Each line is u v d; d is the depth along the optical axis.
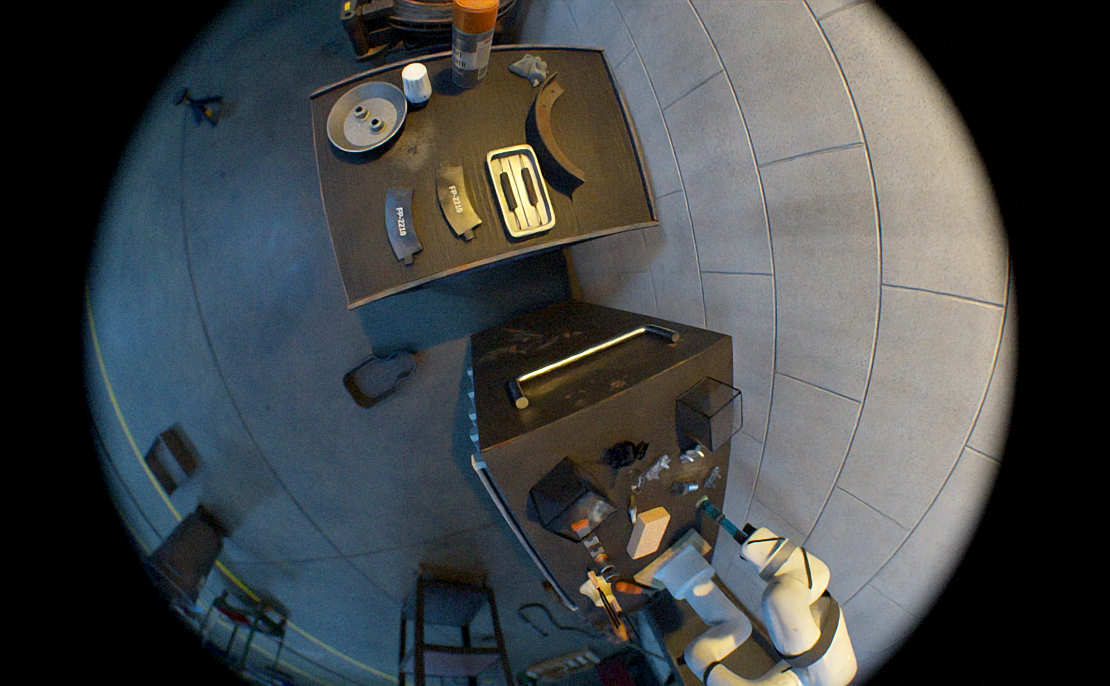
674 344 0.479
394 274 0.431
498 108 0.413
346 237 0.390
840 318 0.301
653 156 0.586
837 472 0.327
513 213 0.465
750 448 0.571
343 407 1.150
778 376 0.457
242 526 0.995
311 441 1.119
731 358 0.445
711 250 0.542
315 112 0.307
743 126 0.337
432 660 0.889
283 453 1.070
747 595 0.599
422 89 0.322
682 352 0.440
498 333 0.978
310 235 0.949
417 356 1.221
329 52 0.699
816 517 0.370
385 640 1.564
